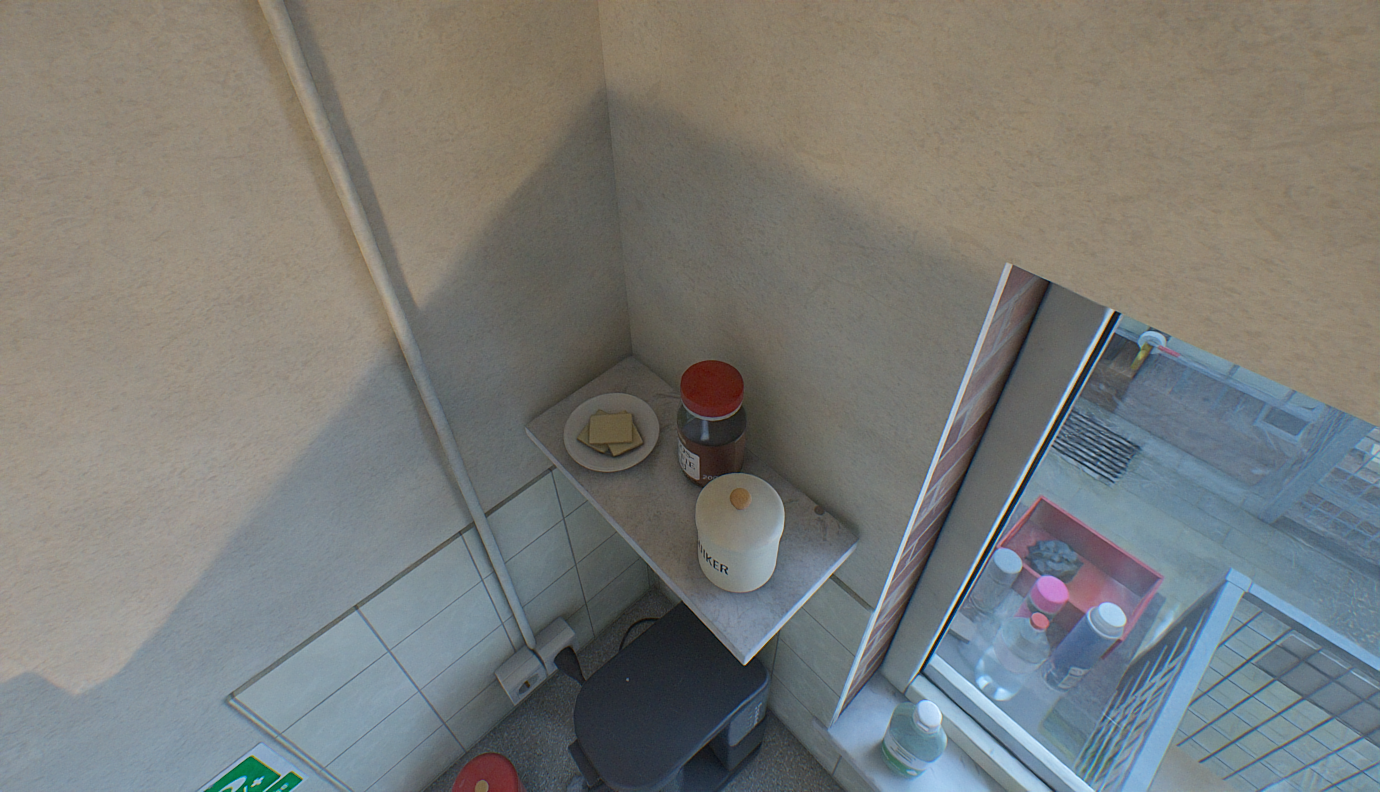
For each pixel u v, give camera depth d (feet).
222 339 1.909
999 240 1.508
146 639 2.210
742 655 2.175
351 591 2.760
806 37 1.653
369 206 2.022
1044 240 1.427
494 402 2.803
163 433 1.922
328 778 3.278
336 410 2.288
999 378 2.115
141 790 2.506
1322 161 1.031
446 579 3.113
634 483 2.691
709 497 2.257
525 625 3.705
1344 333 1.109
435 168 2.111
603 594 4.308
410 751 3.627
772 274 2.189
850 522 2.518
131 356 1.768
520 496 3.195
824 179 1.826
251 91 1.665
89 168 1.521
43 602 1.922
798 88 1.748
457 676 3.586
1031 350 2.050
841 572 2.743
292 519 2.380
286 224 1.879
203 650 2.389
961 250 1.597
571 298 2.820
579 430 2.860
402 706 3.367
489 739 4.122
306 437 2.258
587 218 2.663
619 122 2.455
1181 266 1.247
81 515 1.877
